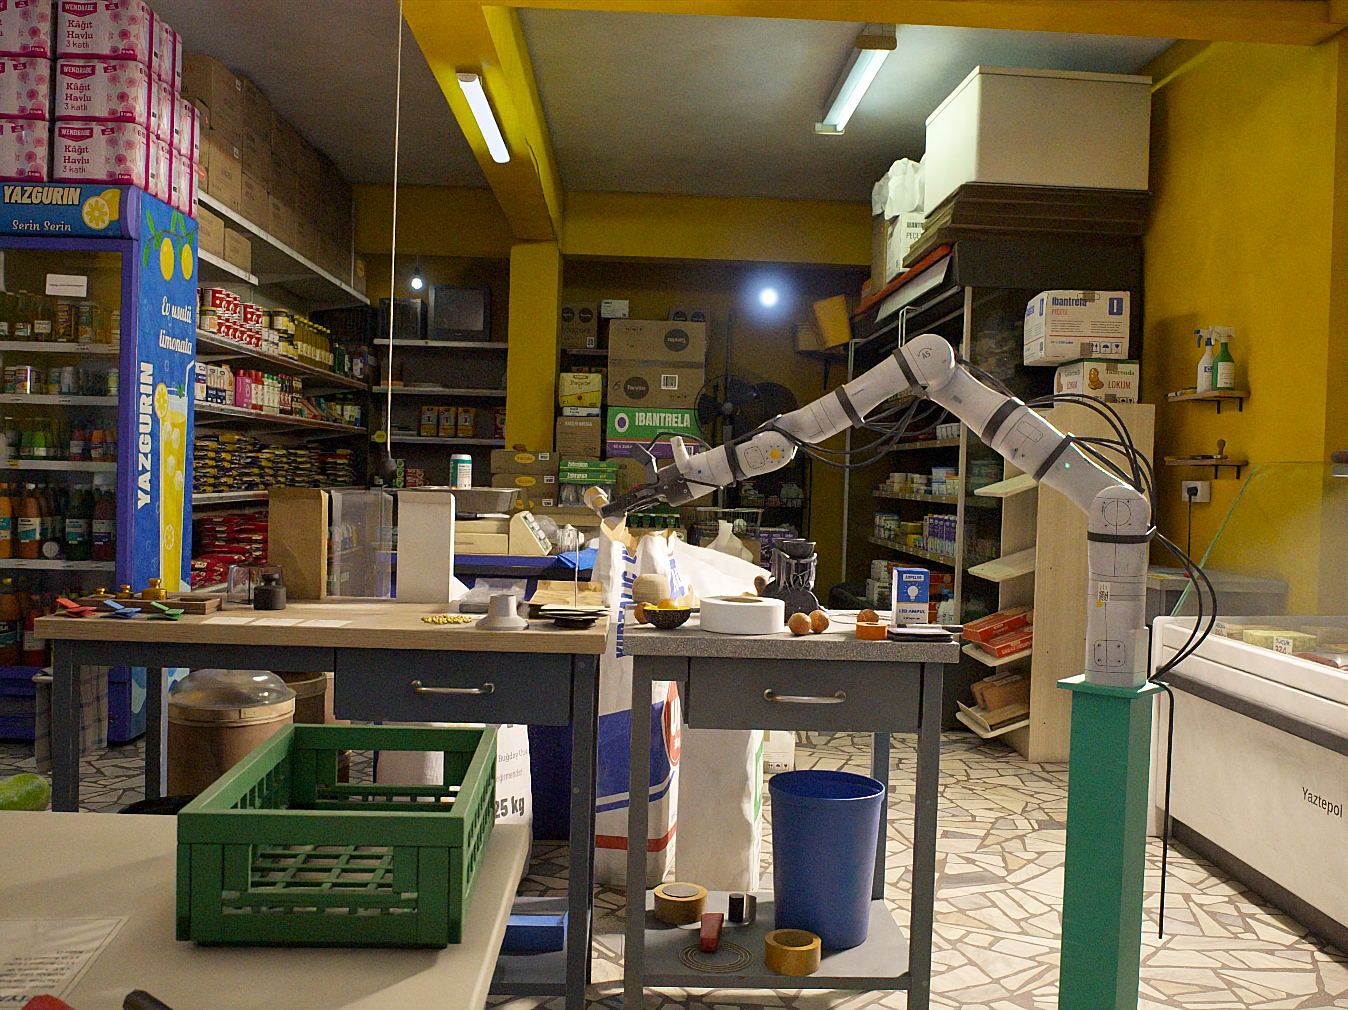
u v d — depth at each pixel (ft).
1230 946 9.488
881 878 8.522
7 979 2.562
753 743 9.598
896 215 20.302
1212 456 14.576
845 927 7.560
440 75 15.012
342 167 25.153
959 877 11.019
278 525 8.216
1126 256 17.347
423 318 28.733
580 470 23.753
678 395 25.213
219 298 18.236
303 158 22.318
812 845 7.509
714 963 7.302
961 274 17.270
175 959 2.708
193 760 8.672
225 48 18.006
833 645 6.992
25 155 14.483
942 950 9.287
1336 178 12.605
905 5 12.348
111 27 14.492
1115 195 16.758
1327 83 12.760
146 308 15.035
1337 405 12.671
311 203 22.959
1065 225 17.153
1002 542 17.138
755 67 18.234
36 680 7.064
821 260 26.870
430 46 13.975
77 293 14.601
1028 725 15.877
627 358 25.150
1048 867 11.382
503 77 15.026
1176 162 16.421
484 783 3.316
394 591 11.661
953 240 17.372
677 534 21.430
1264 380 13.945
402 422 29.295
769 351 29.674
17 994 2.492
